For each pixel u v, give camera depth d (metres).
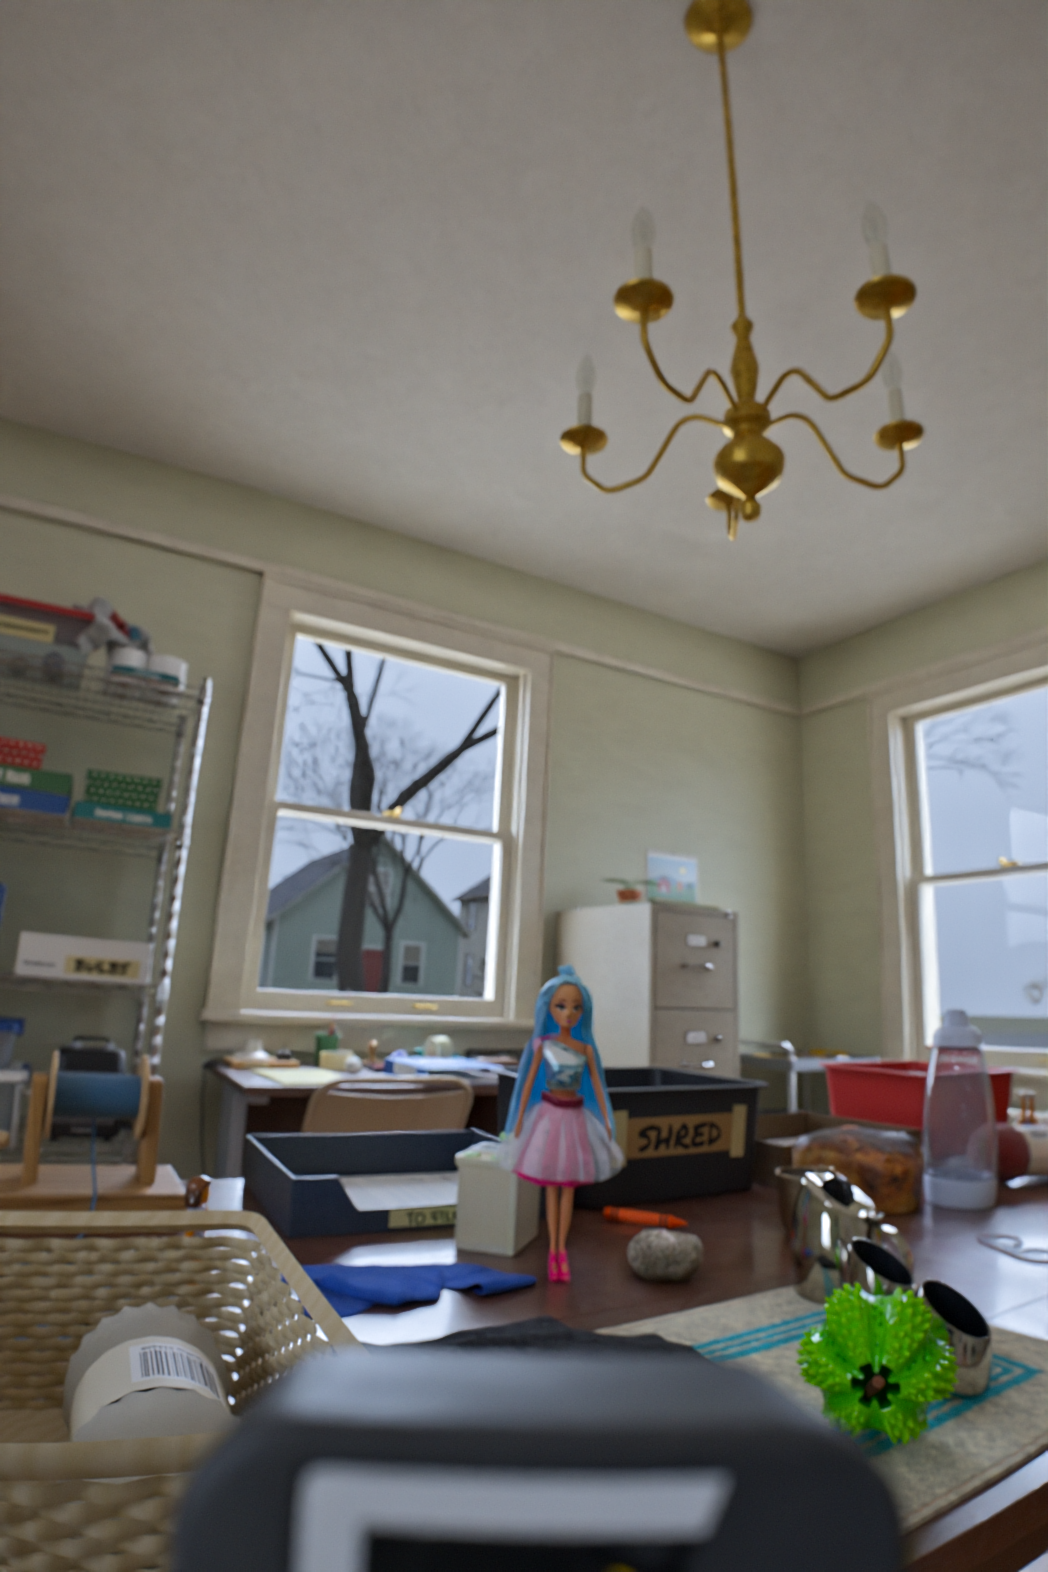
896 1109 1.455
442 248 1.999
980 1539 0.371
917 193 1.749
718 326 2.209
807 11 1.382
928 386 2.366
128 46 1.474
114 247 1.990
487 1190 0.871
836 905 3.913
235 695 2.897
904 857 3.649
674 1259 0.782
